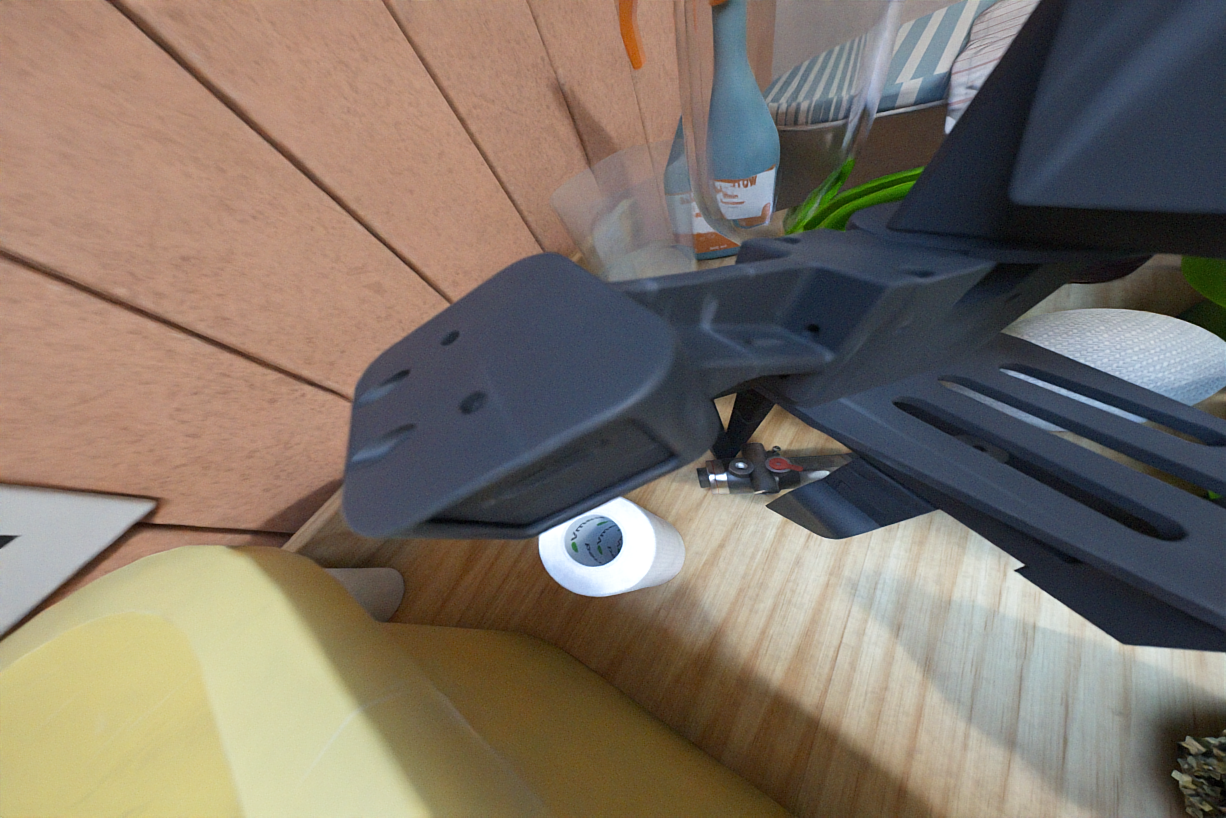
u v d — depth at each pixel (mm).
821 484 92
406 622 196
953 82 298
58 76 112
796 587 140
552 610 170
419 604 200
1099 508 64
